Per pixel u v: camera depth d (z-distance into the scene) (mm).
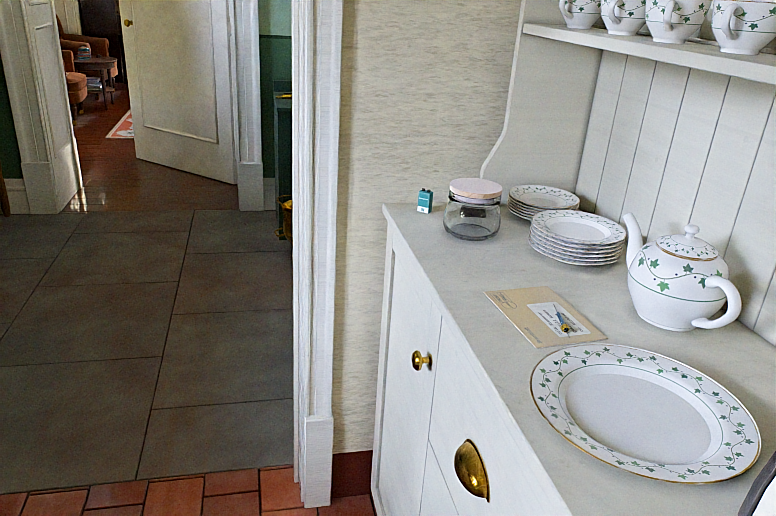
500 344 805
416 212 1257
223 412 1976
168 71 4078
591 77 1252
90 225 3329
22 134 3251
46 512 1575
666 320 854
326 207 1306
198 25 3807
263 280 2853
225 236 3304
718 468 586
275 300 2683
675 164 1029
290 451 1832
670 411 685
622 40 868
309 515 1617
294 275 1448
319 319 1418
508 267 1033
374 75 1221
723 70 684
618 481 589
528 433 646
